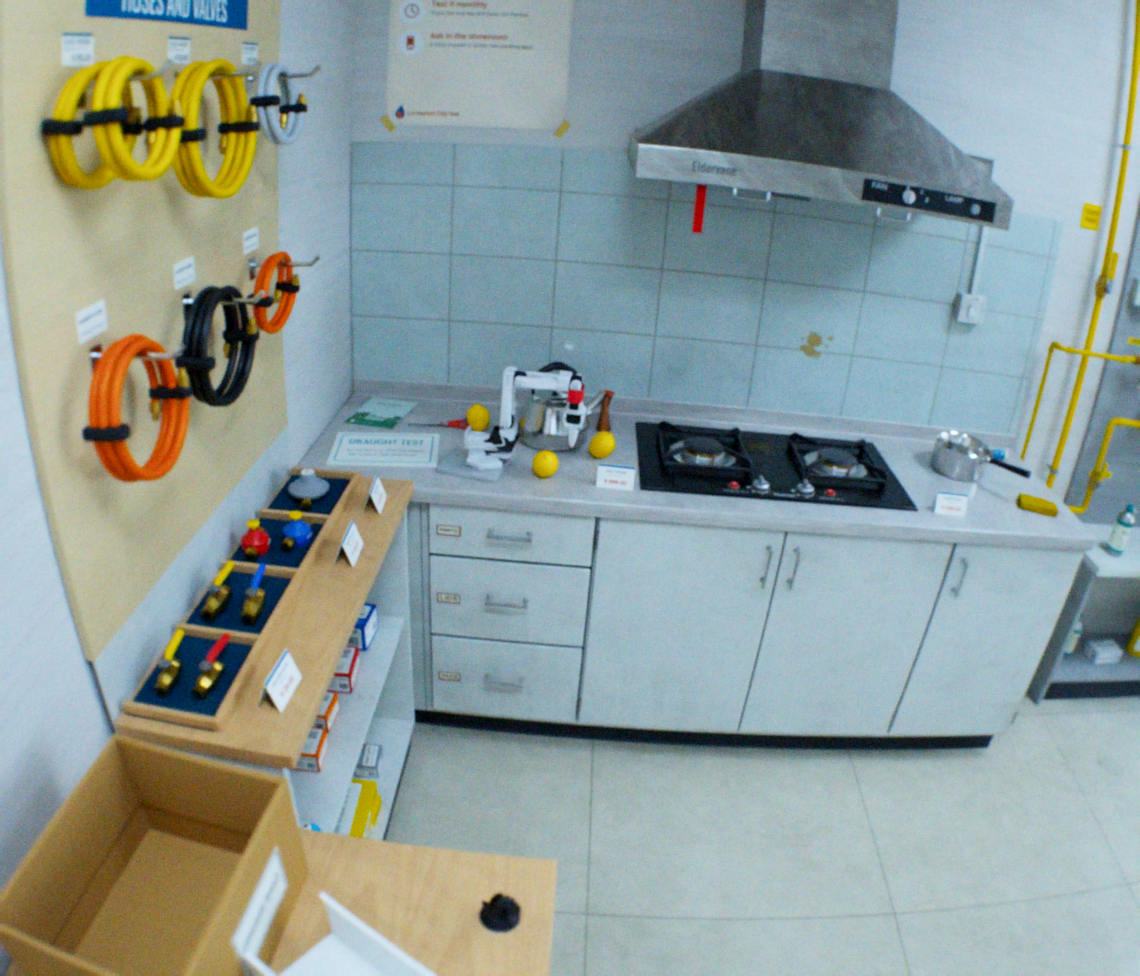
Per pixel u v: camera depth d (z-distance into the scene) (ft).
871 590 6.735
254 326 4.605
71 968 2.153
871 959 5.541
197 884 3.181
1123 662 8.475
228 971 2.484
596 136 7.053
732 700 7.330
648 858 6.569
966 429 8.018
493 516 6.618
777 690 7.257
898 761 7.660
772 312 7.642
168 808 3.292
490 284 7.692
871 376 7.848
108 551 3.668
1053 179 6.820
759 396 8.022
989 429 7.998
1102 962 5.138
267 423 5.776
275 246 5.537
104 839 3.003
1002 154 6.780
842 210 7.159
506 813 6.965
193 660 4.224
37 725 3.117
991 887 6.102
